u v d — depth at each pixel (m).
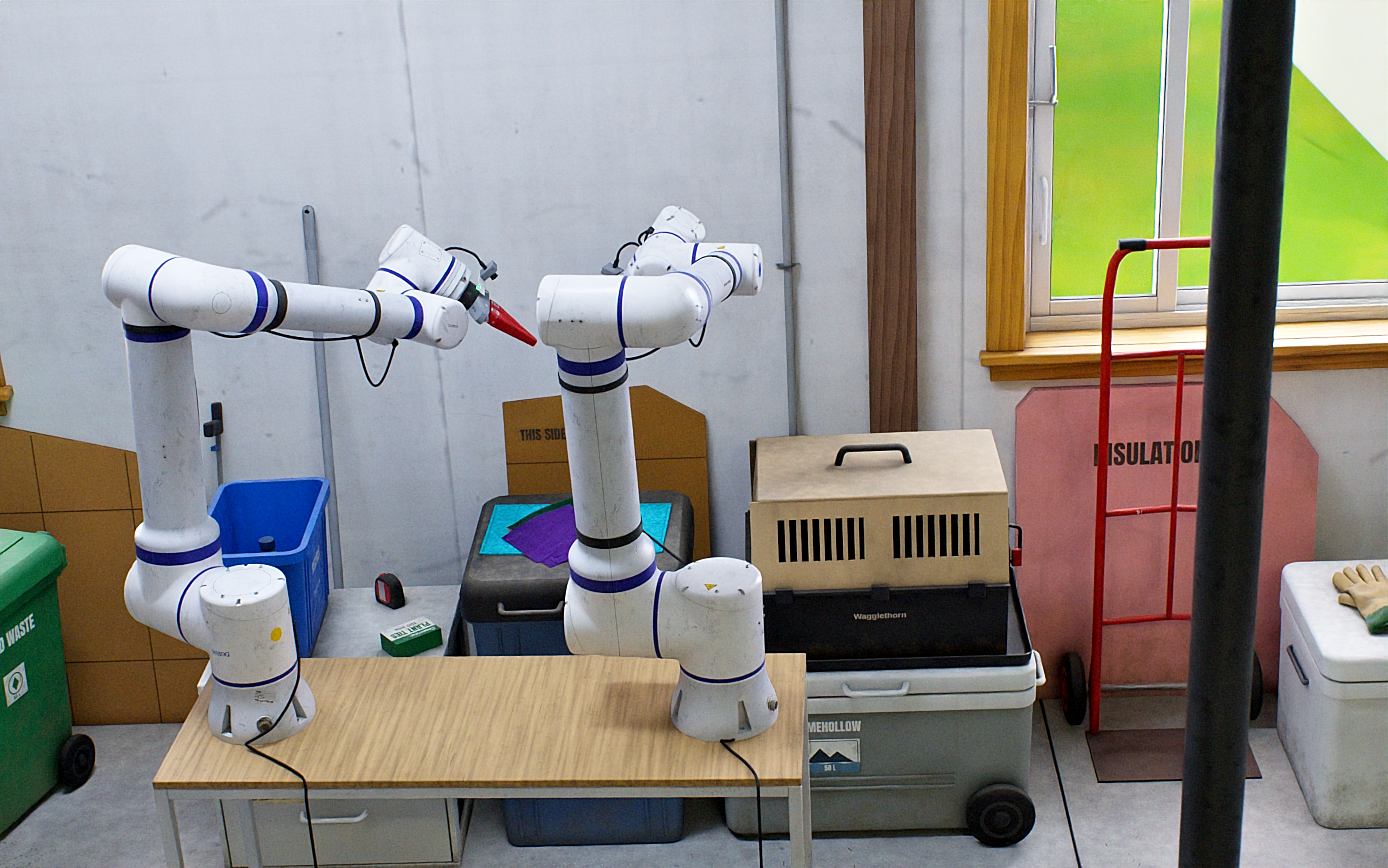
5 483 4.987
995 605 4.353
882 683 4.406
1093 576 4.960
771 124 4.612
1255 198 2.140
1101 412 4.574
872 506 4.293
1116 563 4.947
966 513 4.291
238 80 4.605
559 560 4.383
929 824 4.557
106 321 4.842
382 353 4.855
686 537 4.482
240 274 3.711
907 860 4.500
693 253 4.024
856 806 4.542
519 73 4.582
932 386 4.850
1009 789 4.467
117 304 3.771
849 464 4.431
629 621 3.748
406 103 4.616
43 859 4.663
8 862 4.659
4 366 4.894
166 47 4.580
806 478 4.378
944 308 4.772
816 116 4.602
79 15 4.557
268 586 3.814
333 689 4.028
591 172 4.667
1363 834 4.504
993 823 4.496
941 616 4.369
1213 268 2.198
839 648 4.414
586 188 4.682
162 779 3.766
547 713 3.908
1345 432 4.867
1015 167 4.617
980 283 4.746
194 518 3.885
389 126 4.638
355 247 4.753
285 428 4.938
